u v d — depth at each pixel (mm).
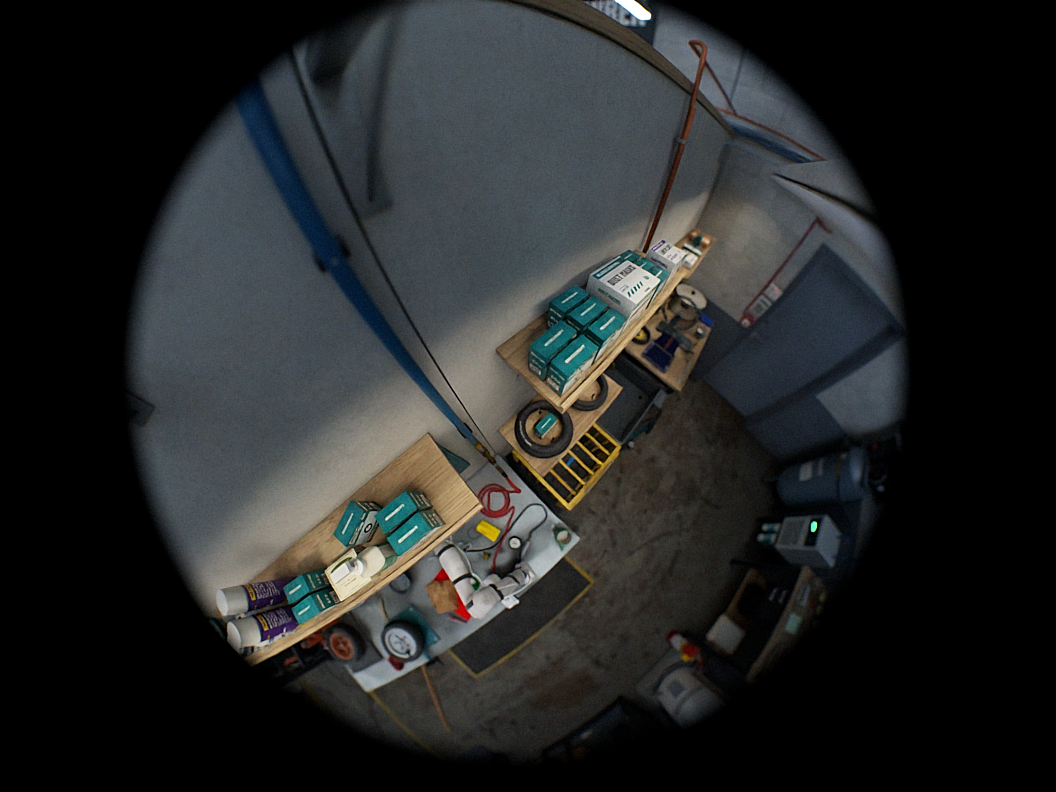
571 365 400
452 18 69
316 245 134
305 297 181
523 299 488
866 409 721
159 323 63
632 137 331
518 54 126
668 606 1293
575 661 1117
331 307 211
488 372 593
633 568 1547
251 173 77
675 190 679
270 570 322
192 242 66
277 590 247
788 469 1459
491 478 1254
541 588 1517
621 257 529
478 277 354
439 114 147
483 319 437
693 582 1371
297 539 384
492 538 1065
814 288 953
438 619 825
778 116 439
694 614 1189
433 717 732
